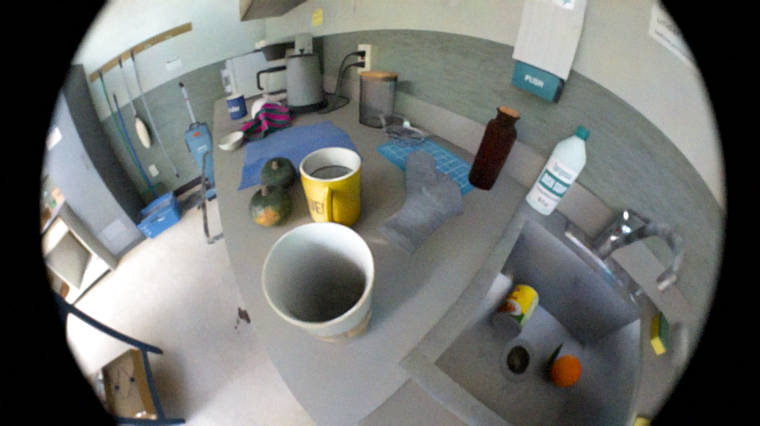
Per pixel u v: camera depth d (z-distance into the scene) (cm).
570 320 30.5
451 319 20.0
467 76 41.7
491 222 32.2
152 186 113.3
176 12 49.4
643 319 12.9
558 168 28.1
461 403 12.8
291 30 91.4
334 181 21.9
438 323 19.7
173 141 118.2
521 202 36.7
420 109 56.2
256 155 42.3
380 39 54.0
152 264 88.3
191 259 103.2
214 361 62.1
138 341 35.2
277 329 17.6
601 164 25.3
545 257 33.2
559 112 29.0
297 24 83.4
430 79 50.2
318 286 18.2
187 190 154.0
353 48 64.9
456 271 25.1
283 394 61.3
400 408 13.0
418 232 29.3
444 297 22.4
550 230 31.3
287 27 93.2
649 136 13.2
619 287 20.1
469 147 50.1
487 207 35.0
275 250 11.2
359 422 11.7
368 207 32.6
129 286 65.7
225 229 26.3
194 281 92.5
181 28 63.2
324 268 16.6
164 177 124.8
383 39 53.2
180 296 81.4
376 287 22.9
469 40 35.5
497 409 21.4
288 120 57.0
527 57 23.1
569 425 11.1
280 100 80.2
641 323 12.6
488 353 30.7
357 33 59.0
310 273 15.8
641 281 18.6
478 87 41.2
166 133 108.1
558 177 28.7
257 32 120.2
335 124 57.1
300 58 50.4
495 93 38.8
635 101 13.4
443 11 34.7
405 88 58.5
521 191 40.3
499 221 32.5
